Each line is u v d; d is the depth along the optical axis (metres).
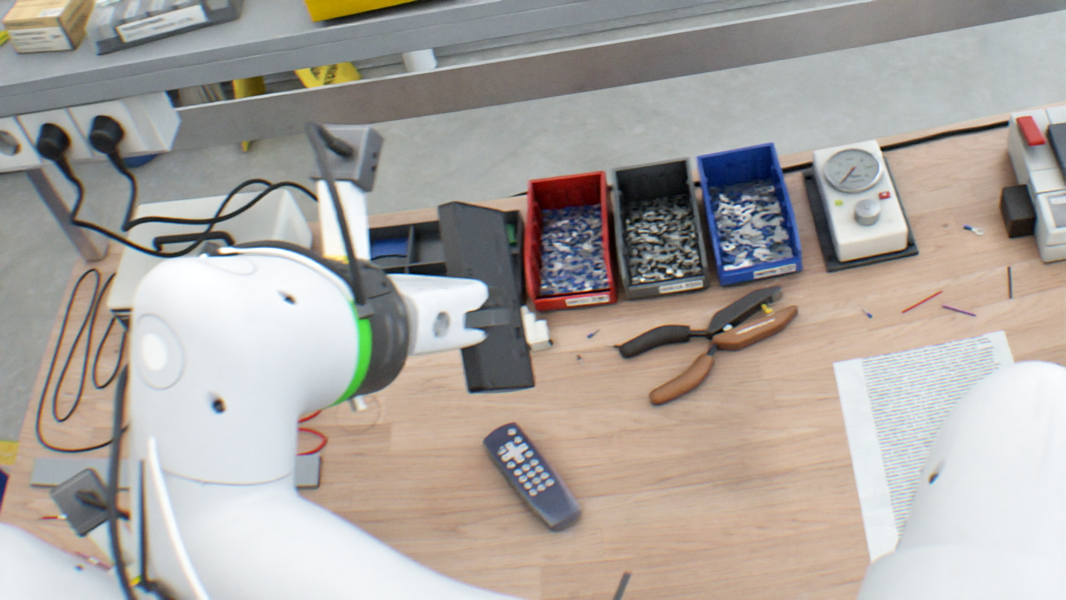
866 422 1.050
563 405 1.124
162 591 0.443
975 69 2.787
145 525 0.457
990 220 1.259
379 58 3.176
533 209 1.318
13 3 1.029
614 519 0.992
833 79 2.844
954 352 1.105
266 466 0.486
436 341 0.670
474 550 0.972
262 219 1.280
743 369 1.136
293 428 0.516
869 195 1.265
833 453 1.024
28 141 0.919
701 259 1.253
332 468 1.071
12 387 2.193
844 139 2.646
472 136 2.852
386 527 1.001
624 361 1.167
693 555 0.944
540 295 1.254
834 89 2.809
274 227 1.266
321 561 0.434
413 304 0.658
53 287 2.500
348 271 0.614
